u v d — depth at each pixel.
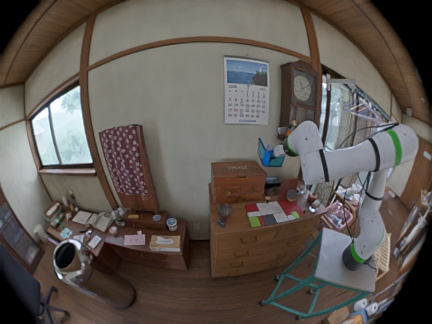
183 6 0.470
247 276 0.963
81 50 0.494
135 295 0.709
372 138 0.176
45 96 0.590
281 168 1.032
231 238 0.659
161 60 0.673
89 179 1.053
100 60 0.592
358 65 0.490
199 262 1.157
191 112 0.838
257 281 0.892
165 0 0.422
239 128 0.889
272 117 0.852
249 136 0.914
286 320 0.416
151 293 0.777
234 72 0.720
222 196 0.782
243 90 0.771
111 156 0.810
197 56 0.674
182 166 1.005
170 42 0.607
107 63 0.625
